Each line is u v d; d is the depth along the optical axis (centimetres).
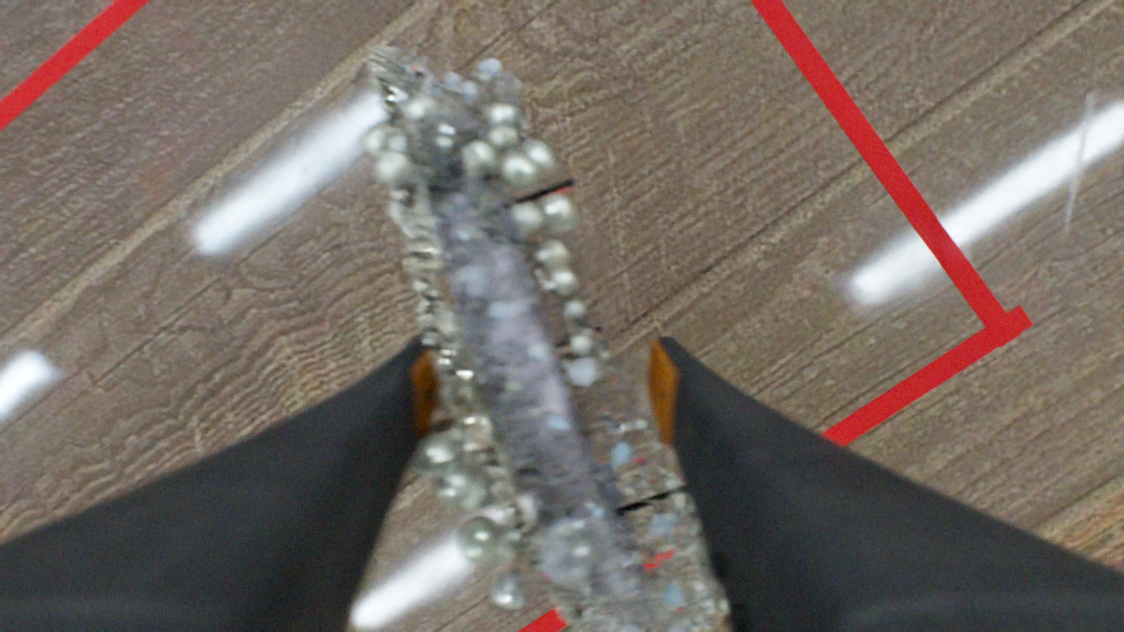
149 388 36.0
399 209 10.5
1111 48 30.9
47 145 35.5
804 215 32.5
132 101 34.9
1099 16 30.8
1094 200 31.4
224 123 34.6
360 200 34.3
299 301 35.0
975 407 32.5
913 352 32.6
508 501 8.5
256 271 35.0
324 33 33.8
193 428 36.0
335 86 34.0
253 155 34.6
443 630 35.6
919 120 31.8
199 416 35.9
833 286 32.6
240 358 35.5
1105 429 32.1
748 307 33.1
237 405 35.7
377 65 11.4
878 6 31.6
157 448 36.2
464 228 10.5
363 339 34.8
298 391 35.3
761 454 6.2
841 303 32.7
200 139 34.8
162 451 36.2
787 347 33.0
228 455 5.9
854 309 32.6
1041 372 32.1
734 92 32.4
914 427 32.8
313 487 5.6
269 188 34.7
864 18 31.6
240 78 34.4
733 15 32.1
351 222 34.4
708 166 32.7
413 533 35.4
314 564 5.2
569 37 32.8
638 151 33.0
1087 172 31.3
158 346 35.8
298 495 5.4
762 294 33.0
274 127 34.4
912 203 32.0
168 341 35.7
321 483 5.7
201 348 35.6
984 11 31.2
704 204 32.9
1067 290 31.8
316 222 34.6
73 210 35.6
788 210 32.6
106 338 36.0
